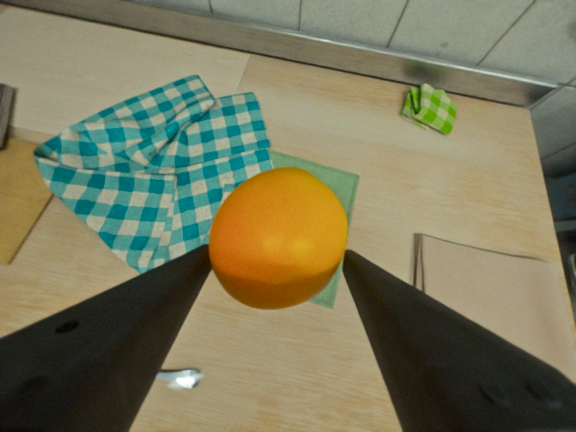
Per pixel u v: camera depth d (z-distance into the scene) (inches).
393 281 3.30
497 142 19.25
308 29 19.43
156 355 2.48
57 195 14.94
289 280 3.22
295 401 12.34
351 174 17.37
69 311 2.34
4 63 19.38
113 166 16.52
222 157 16.94
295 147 18.02
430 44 18.55
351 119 19.29
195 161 16.51
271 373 12.72
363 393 12.63
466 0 15.59
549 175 29.93
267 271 3.16
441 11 16.43
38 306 13.27
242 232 3.23
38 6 21.66
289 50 20.53
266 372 12.73
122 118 17.71
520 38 16.93
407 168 17.88
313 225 3.26
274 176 3.67
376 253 15.40
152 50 20.81
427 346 2.14
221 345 13.07
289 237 3.14
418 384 1.97
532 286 14.66
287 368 12.85
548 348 13.37
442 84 20.50
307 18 18.66
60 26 21.26
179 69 20.18
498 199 17.34
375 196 16.89
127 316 2.31
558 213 25.10
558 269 15.68
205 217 15.50
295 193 3.40
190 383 12.26
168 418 11.81
